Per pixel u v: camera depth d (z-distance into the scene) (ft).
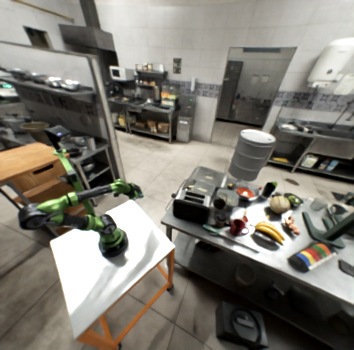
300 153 11.829
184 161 11.308
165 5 10.264
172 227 3.523
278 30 8.931
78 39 11.973
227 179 5.074
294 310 4.116
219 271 4.692
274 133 11.537
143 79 13.447
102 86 5.658
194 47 10.775
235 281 4.506
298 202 4.160
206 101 12.395
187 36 10.612
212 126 13.341
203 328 4.202
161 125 13.741
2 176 3.993
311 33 8.587
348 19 8.010
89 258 2.832
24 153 4.936
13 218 6.599
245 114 18.811
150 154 11.839
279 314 4.019
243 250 3.107
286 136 11.551
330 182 10.260
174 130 14.662
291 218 3.639
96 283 2.532
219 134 16.373
